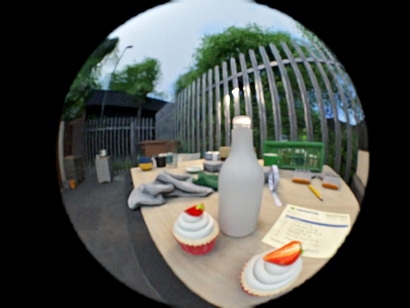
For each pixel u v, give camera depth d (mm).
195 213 117
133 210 1136
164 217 192
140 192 276
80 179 1322
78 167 1289
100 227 535
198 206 121
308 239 85
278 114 847
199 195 299
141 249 554
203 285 53
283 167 553
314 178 341
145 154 1598
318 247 53
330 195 174
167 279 320
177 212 216
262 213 200
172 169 647
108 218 770
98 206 888
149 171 578
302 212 163
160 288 199
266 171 374
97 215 692
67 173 724
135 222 910
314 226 106
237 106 1170
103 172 1804
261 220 177
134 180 402
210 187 347
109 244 397
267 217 183
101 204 977
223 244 128
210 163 580
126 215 983
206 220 122
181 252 108
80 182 1292
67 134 824
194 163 859
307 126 660
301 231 112
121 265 245
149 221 169
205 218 124
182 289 250
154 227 155
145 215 186
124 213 1008
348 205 76
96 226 500
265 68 857
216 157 949
